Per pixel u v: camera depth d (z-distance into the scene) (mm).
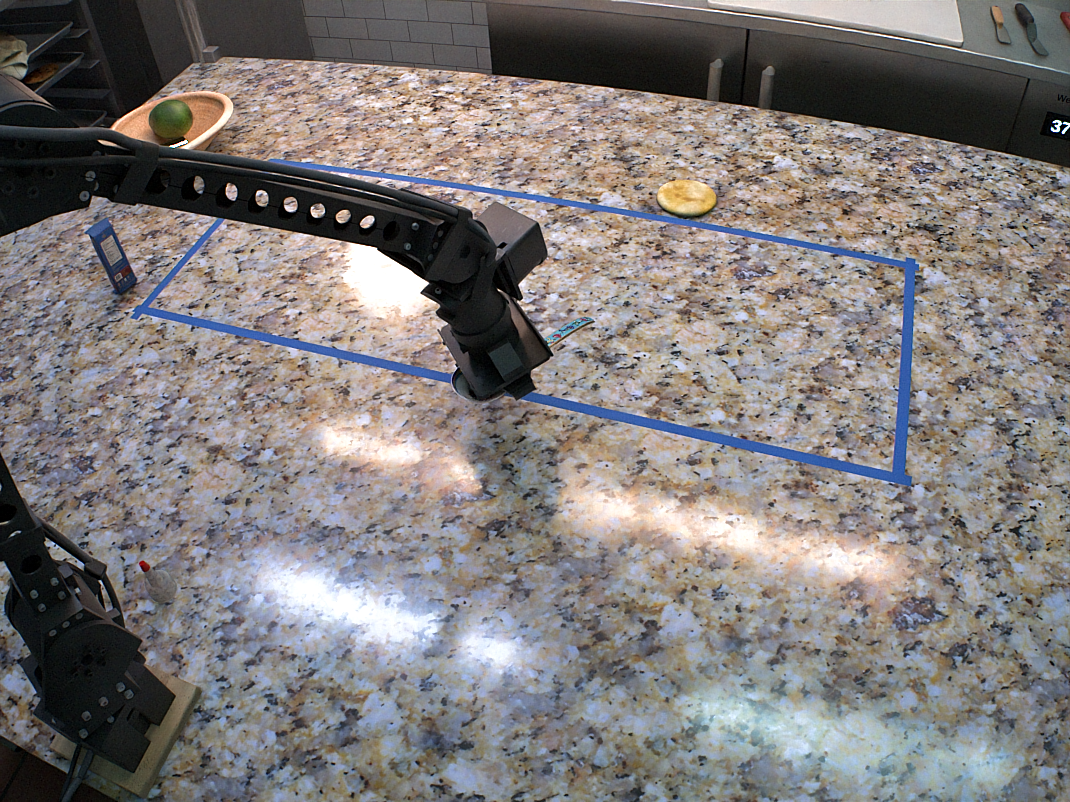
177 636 776
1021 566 788
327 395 982
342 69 1549
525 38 1565
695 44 1471
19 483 908
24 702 725
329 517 867
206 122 1381
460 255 732
